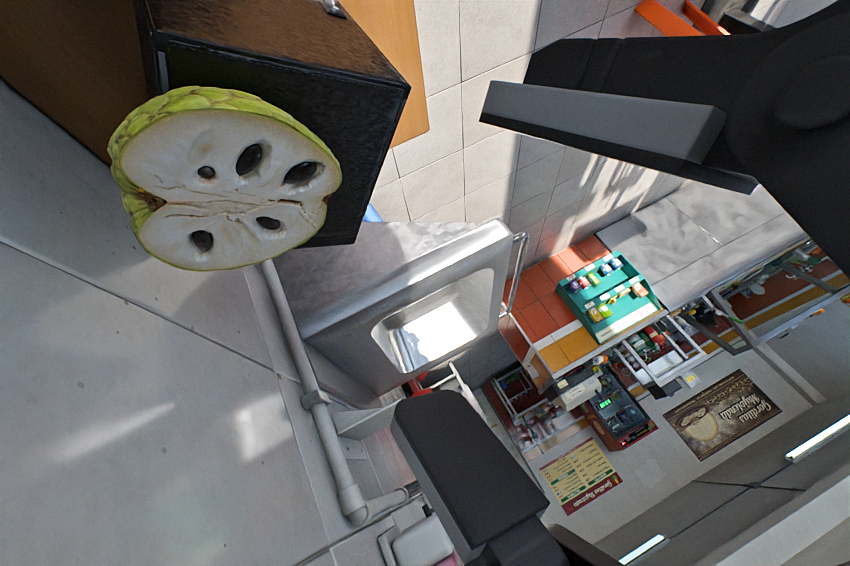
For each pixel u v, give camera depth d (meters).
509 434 6.622
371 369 0.858
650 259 3.122
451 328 1.068
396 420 0.091
